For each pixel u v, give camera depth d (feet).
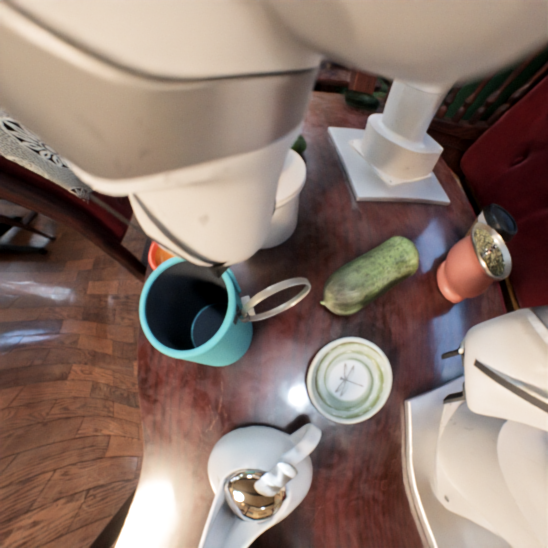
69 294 3.010
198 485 0.656
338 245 1.074
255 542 0.599
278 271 1.017
